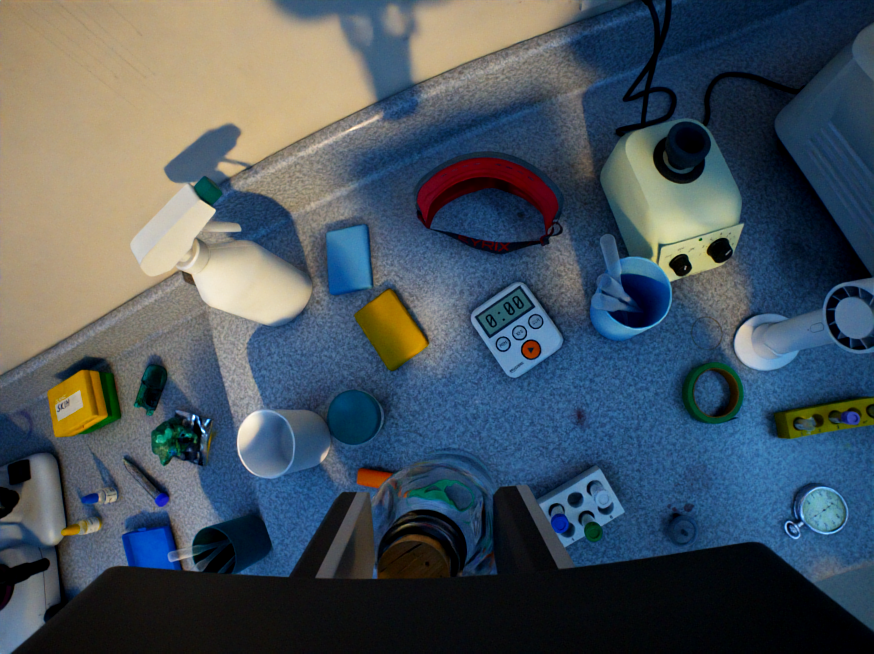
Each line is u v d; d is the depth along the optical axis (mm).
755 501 425
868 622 1070
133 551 675
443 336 523
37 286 522
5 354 638
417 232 551
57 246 473
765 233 469
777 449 429
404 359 514
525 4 411
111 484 717
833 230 453
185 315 733
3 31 268
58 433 674
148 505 695
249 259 435
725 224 404
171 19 300
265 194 527
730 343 459
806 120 408
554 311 504
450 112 511
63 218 438
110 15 280
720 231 407
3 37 271
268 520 526
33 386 735
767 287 459
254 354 566
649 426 463
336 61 406
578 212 517
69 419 674
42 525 689
